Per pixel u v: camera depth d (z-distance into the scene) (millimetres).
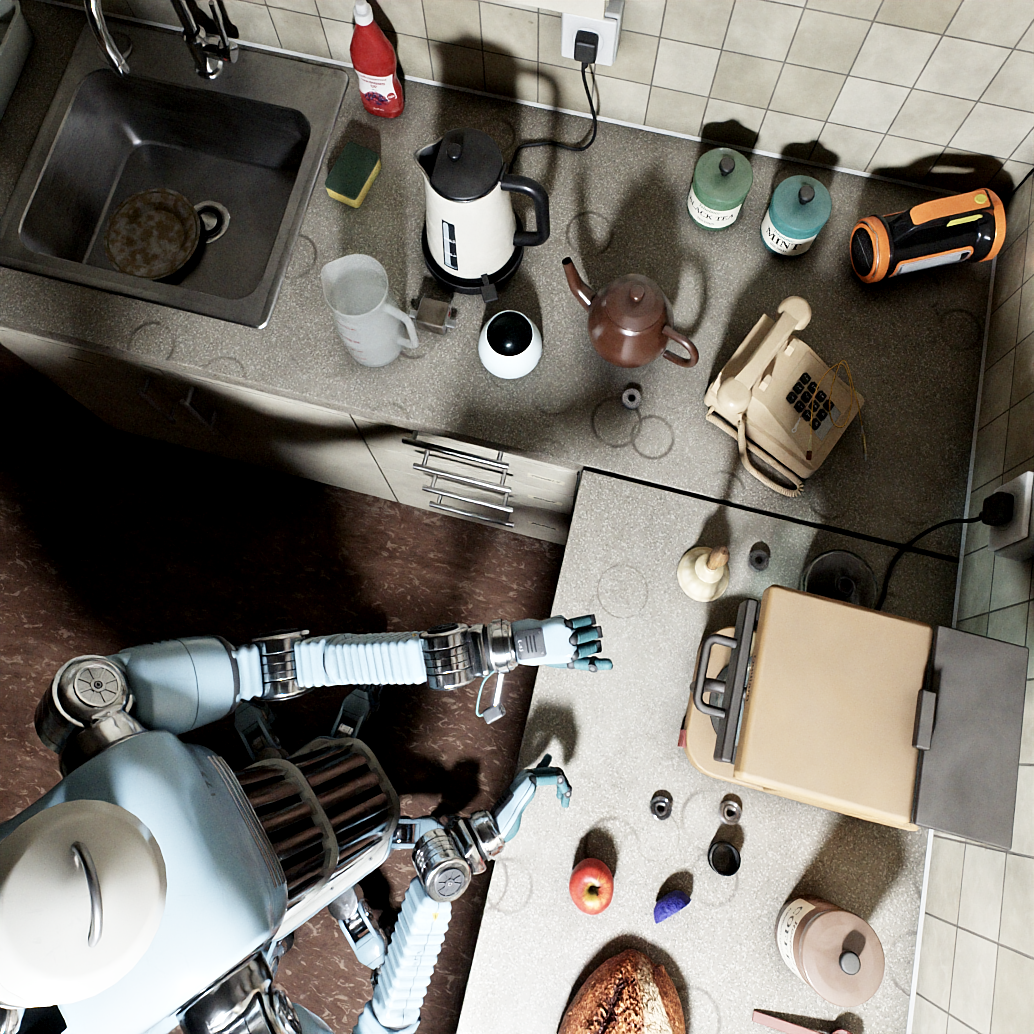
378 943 1806
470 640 1055
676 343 1417
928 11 1167
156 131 1710
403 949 1124
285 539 2290
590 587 1320
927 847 1214
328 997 2013
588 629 1048
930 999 1123
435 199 1276
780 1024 1156
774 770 911
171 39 1590
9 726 2187
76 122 1584
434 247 1393
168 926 916
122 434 2377
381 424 1586
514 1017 1175
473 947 2031
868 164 1461
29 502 2335
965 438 1363
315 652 1197
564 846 1228
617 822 1234
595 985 1135
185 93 1582
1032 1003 915
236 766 2148
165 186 1713
